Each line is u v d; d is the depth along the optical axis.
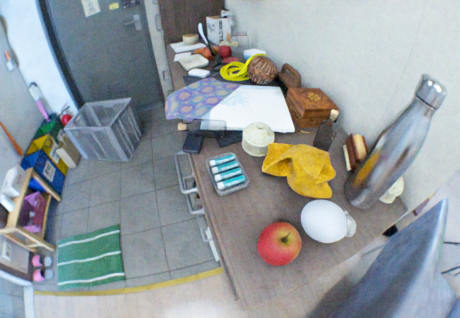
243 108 0.480
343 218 0.234
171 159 1.531
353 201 0.292
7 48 0.718
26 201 0.999
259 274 0.243
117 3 1.158
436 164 0.212
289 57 0.583
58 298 0.718
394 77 0.261
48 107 1.412
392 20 0.207
